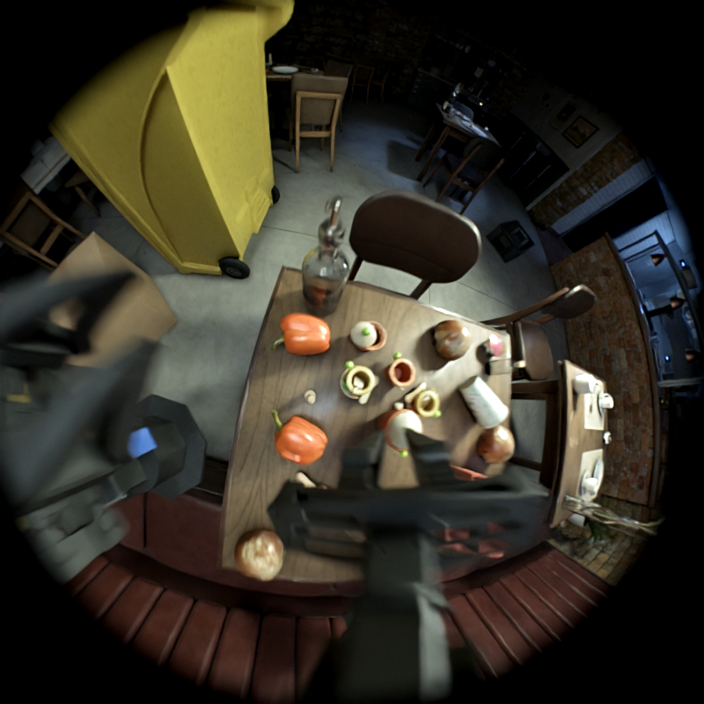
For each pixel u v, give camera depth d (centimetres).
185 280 107.2
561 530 84.4
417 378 39.1
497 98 202.6
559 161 149.5
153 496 44.0
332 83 75.2
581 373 54.4
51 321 5.4
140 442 19.6
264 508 28.5
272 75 80.0
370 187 156.0
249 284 114.3
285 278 39.0
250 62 34.5
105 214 104.3
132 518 39.3
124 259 74.7
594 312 136.1
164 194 50.8
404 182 169.0
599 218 250.9
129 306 65.3
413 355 40.1
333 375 36.3
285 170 144.9
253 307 111.6
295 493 9.6
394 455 34.8
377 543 6.2
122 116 19.2
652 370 67.4
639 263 155.0
